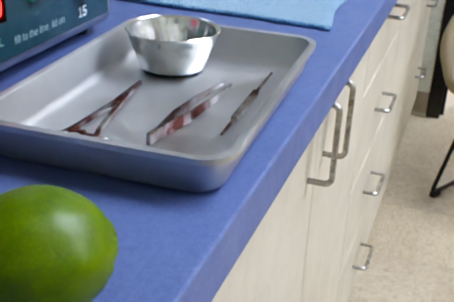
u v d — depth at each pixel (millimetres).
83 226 309
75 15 682
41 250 296
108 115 532
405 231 2155
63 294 301
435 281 1929
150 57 614
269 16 815
